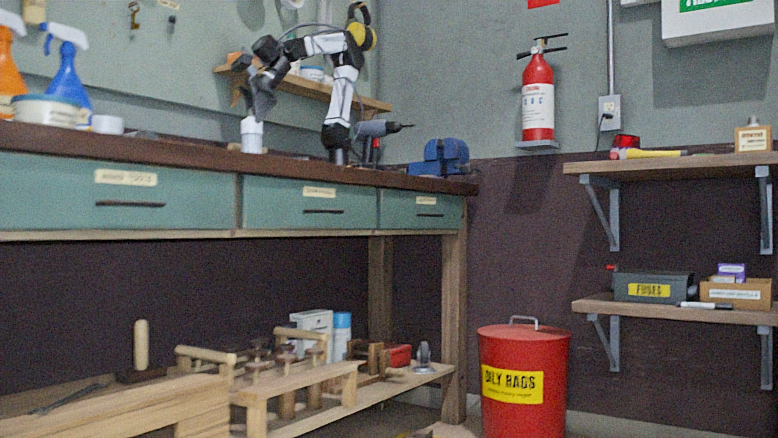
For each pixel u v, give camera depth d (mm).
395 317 2512
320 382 1661
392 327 2520
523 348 1874
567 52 2133
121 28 1571
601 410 2044
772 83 1784
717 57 1868
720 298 1617
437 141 2133
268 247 2030
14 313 1357
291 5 2035
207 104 1806
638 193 1991
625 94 2022
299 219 1467
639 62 1998
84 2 1486
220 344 1855
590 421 2062
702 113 1890
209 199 1240
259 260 1996
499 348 1910
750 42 1818
